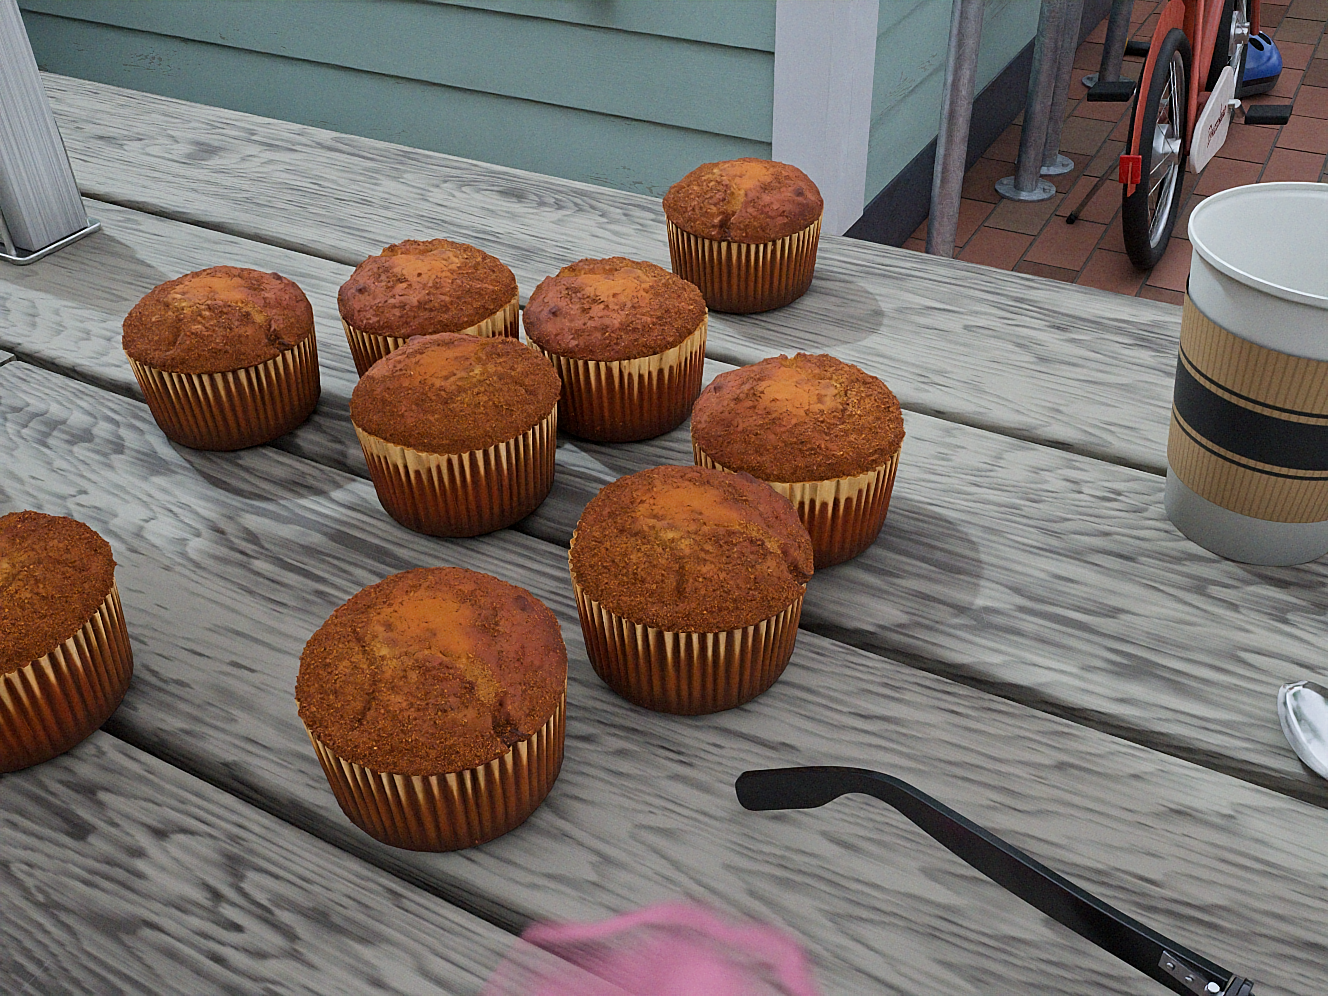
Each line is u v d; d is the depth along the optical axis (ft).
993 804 1.203
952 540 1.522
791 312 1.983
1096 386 1.791
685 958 1.077
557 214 2.295
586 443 1.705
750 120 6.454
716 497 1.284
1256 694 1.310
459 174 2.452
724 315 1.980
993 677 1.351
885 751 1.259
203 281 1.678
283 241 2.250
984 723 1.286
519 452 1.484
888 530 1.540
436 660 1.098
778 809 1.174
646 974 1.066
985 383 1.804
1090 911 0.916
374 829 1.153
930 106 7.510
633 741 1.277
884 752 1.258
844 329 1.936
